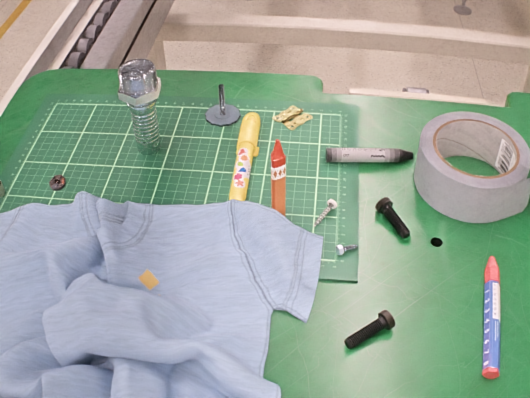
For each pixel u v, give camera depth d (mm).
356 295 516
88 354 453
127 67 591
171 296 494
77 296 457
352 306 508
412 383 455
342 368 467
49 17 2544
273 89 722
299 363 471
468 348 474
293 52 2266
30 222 569
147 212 580
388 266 536
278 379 462
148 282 514
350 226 567
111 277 501
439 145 612
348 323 496
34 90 738
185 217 575
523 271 526
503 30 2403
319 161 629
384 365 467
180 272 524
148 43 1023
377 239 558
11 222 570
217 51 2281
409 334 486
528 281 518
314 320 499
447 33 1108
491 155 618
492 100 2052
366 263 539
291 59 2232
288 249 532
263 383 427
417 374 460
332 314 503
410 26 1124
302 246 542
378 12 2484
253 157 635
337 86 2109
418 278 526
